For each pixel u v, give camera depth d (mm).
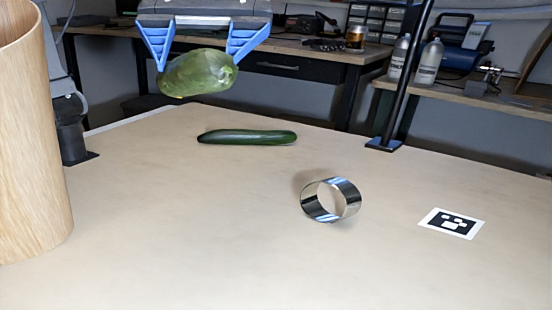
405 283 595
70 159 871
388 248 660
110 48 2478
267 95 2451
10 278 588
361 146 974
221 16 449
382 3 1679
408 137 2231
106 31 1931
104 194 777
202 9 442
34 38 447
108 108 2718
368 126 2294
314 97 2327
